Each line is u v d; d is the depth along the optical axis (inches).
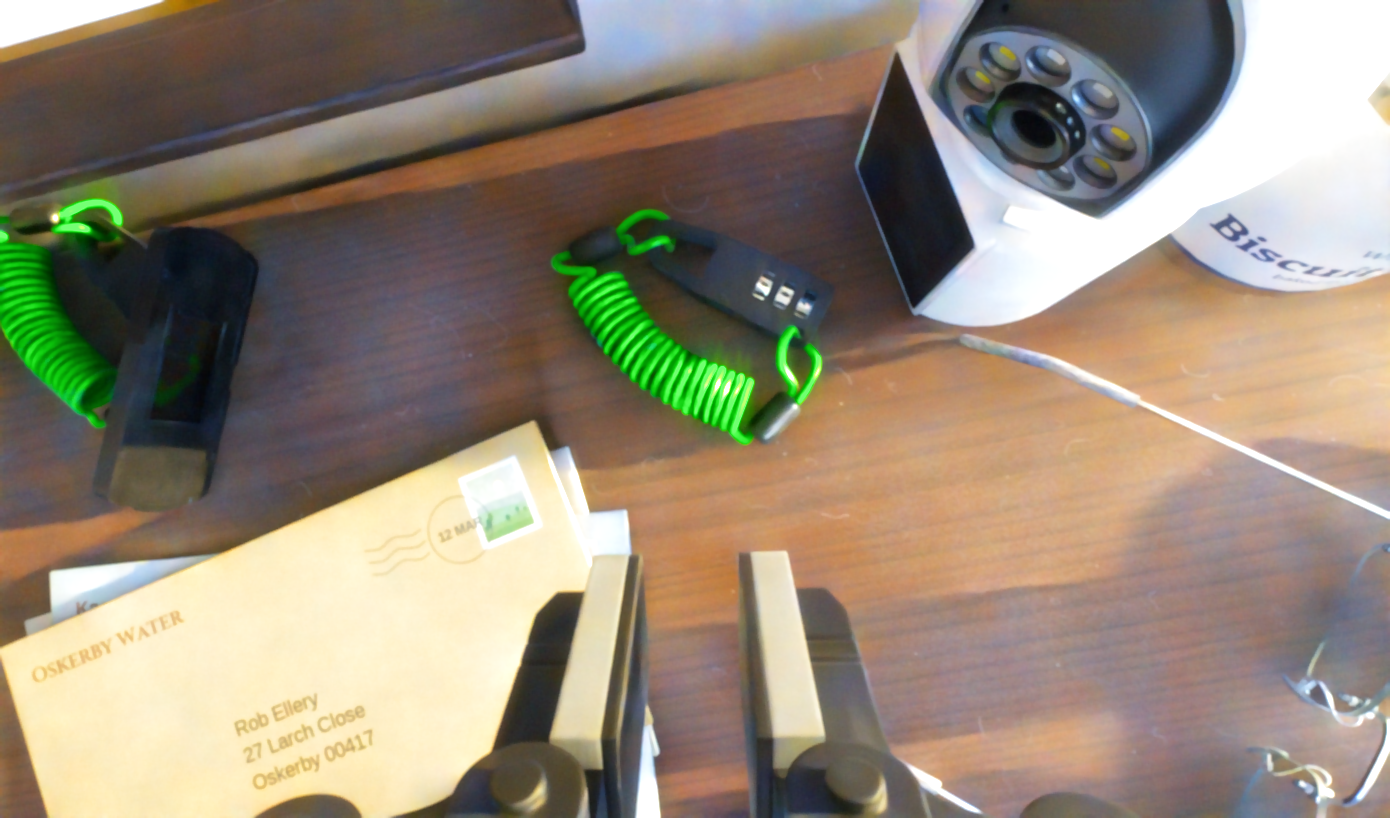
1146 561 9.68
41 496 11.56
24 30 5.00
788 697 3.10
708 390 9.72
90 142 6.45
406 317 11.07
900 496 10.09
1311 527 9.48
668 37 10.55
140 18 5.11
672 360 9.85
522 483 10.34
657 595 10.37
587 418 10.65
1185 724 9.50
